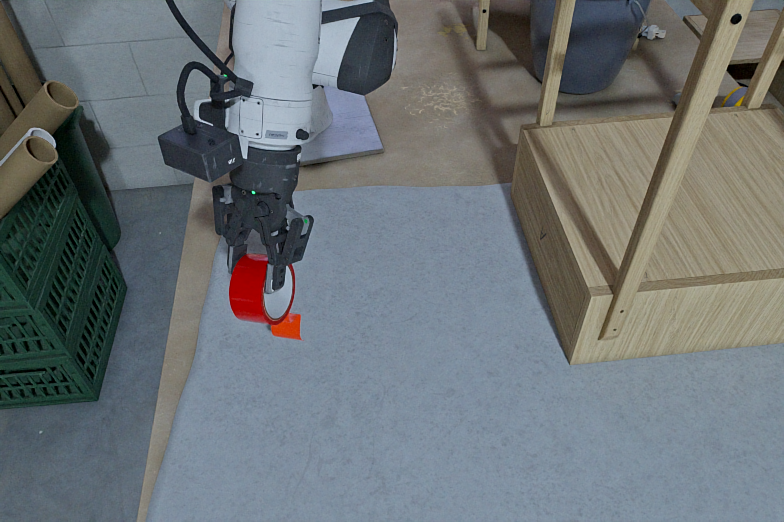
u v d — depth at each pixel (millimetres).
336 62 701
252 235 1249
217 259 1207
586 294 916
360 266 1186
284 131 648
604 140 1140
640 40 1729
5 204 1531
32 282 1699
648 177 1068
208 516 875
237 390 1011
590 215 1009
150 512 881
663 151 718
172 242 2523
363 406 985
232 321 1105
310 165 1399
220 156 596
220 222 745
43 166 1462
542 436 943
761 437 933
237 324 1100
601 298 901
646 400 979
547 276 1100
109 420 1992
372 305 1122
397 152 1422
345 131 1460
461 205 1291
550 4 1396
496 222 1256
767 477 892
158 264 2444
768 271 919
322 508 879
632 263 831
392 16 718
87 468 1885
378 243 1226
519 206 1244
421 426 960
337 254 1209
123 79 2379
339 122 1485
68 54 2286
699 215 1002
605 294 899
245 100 635
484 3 1619
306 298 1137
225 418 977
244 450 941
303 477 910
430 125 1488
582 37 1410
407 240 1229
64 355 1866
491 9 1875
